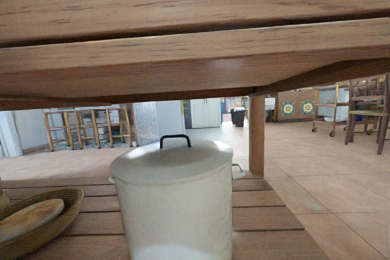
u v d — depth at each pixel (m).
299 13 0.083
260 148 0.823
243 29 0.086
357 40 0.085
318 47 0.086
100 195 0.726
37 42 0.094
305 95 3.820
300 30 0.085
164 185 0.246
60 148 2.601
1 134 2.170
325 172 1.201
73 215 0.516
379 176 1.094
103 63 0.091
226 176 0.313
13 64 0.093
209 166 0.278
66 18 0.088
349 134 1.835
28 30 0.089
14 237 0.422
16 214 0.501
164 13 0.085
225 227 0.327
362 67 0.217
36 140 2.528
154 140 1.765
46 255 0.433
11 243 0.380
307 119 3.974
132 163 0.302
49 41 0.094
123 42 0.089
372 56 0.104
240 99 5.738
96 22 0.087
